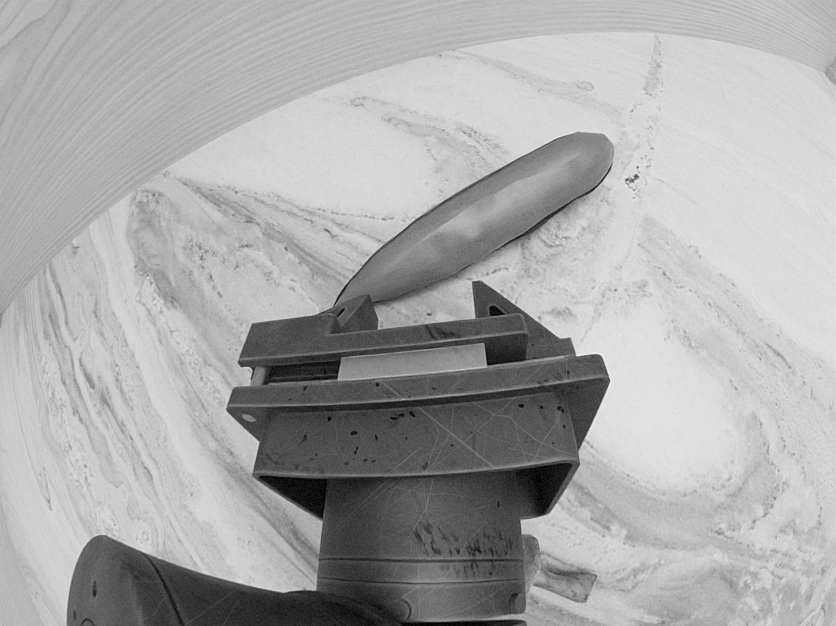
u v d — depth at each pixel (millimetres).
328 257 215
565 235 191
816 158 161
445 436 83
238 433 192
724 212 173
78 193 257
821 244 145
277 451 87
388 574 64
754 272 158
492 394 86
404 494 77
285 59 231
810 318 137
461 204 169
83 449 214
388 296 183
